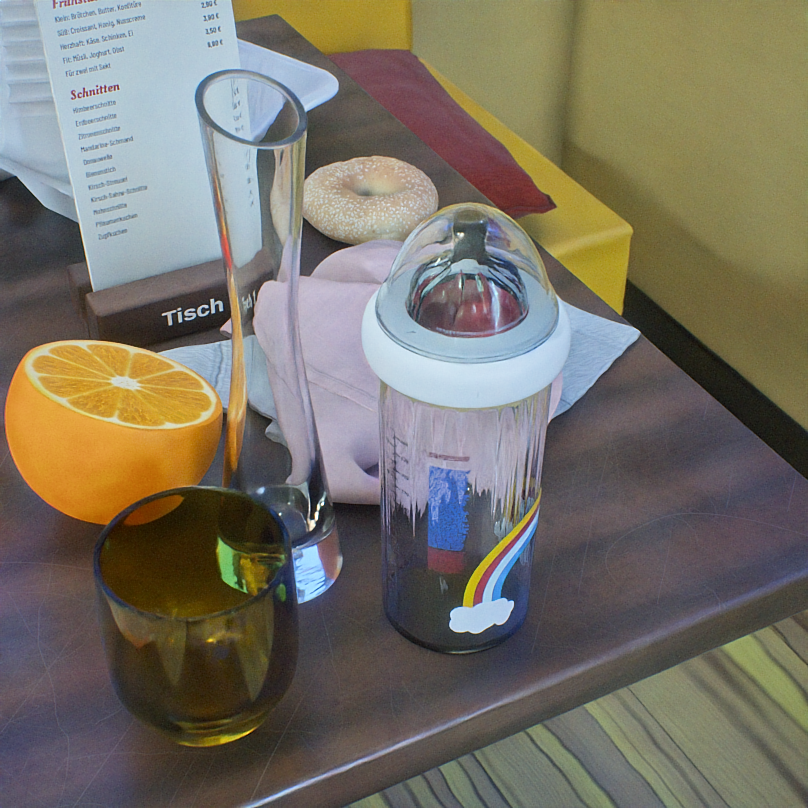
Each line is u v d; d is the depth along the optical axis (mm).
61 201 928
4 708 627
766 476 748
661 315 2045
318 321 805
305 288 814
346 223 905
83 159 801
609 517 723
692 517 723
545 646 656
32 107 832
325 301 807
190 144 826
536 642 658
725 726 1573
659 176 1967
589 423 781
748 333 1890
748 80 1749
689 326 2004
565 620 669
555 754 1543
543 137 2138
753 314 1869
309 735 616
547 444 767
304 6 1712
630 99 1976
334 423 737
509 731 646
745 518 723
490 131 1645
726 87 1789
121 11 783
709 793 1505
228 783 597
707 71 1813
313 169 995
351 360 796
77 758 606
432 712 626
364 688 637
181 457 671
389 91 1497
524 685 639
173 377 717
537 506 626
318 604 676
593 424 780
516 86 2064
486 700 632
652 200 1997
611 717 1582
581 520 721
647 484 743
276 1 1692
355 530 715
